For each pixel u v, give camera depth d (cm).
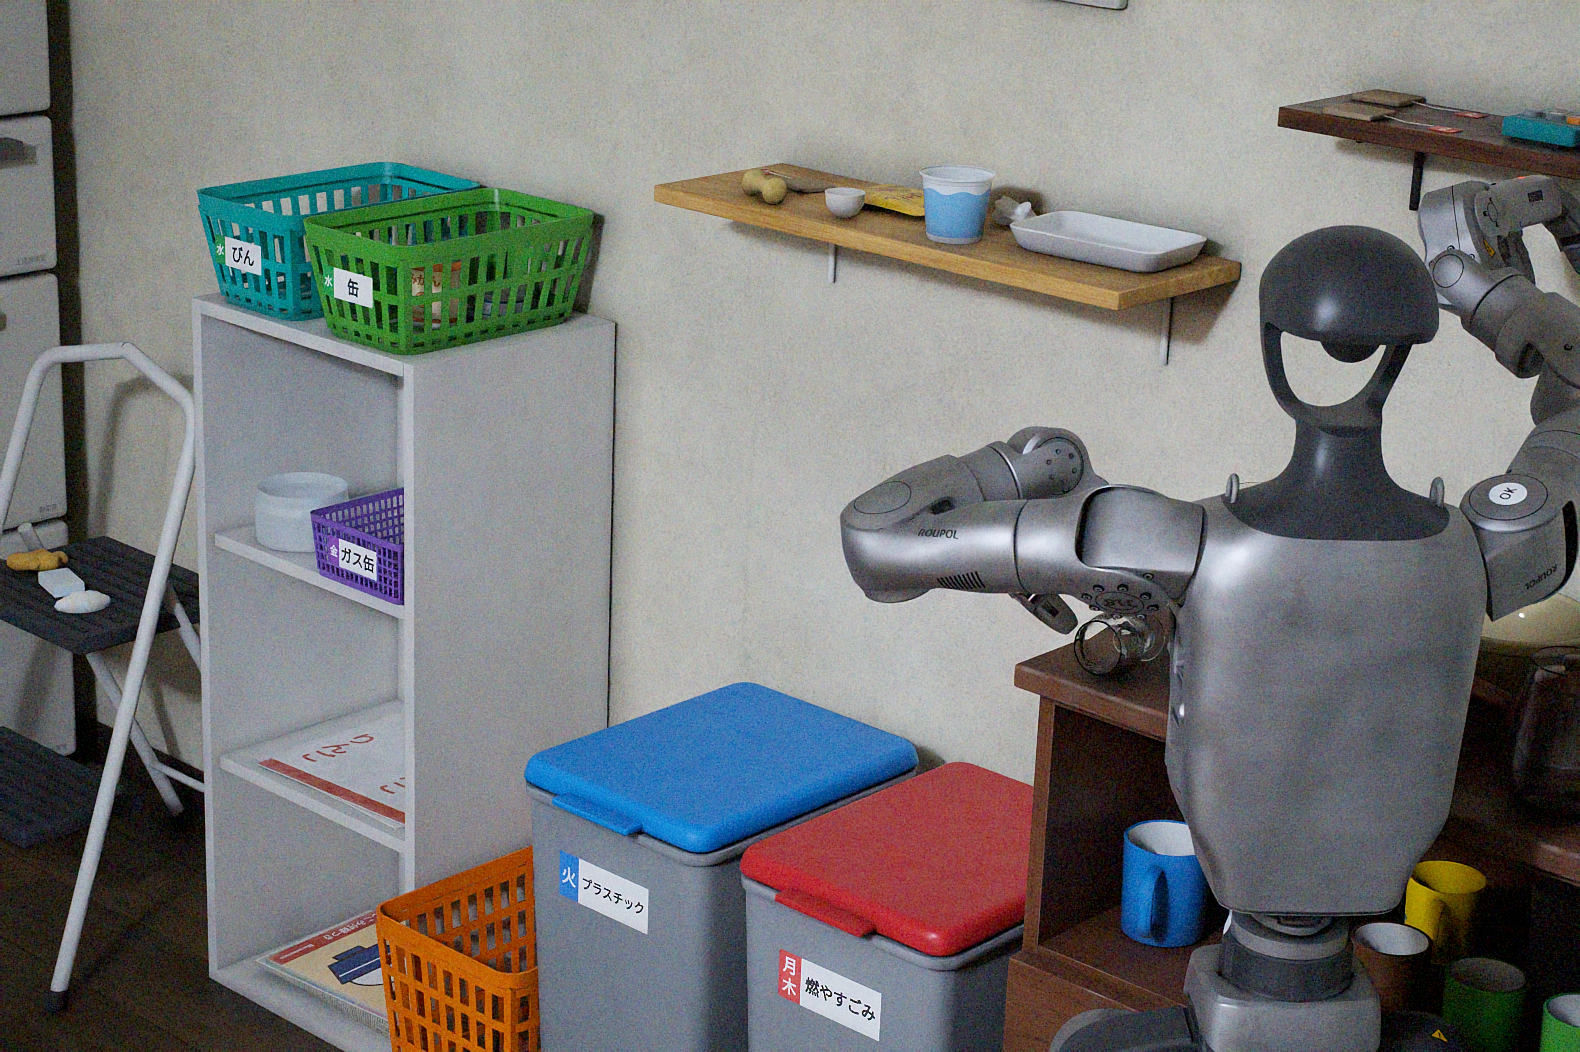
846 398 319.9
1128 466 295.6
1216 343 285.1
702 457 337.2
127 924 386.2
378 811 347.7
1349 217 272.0
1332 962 211.7
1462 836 223.6
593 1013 306.7
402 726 373.1
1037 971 257.4
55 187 415.2
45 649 418.2
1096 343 295.1
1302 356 278.7
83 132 407.7
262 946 376.1
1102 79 287.9
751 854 284.4
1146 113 285.1
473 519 332.2
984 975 275.6
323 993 362.3
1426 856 279.3
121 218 405.8
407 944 329.0
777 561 332.4
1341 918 214.8
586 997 306.8
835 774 303.4
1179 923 259.0
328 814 349.9
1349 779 204.1
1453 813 223.9
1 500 382.1
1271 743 202.7
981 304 304.2
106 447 420.0
